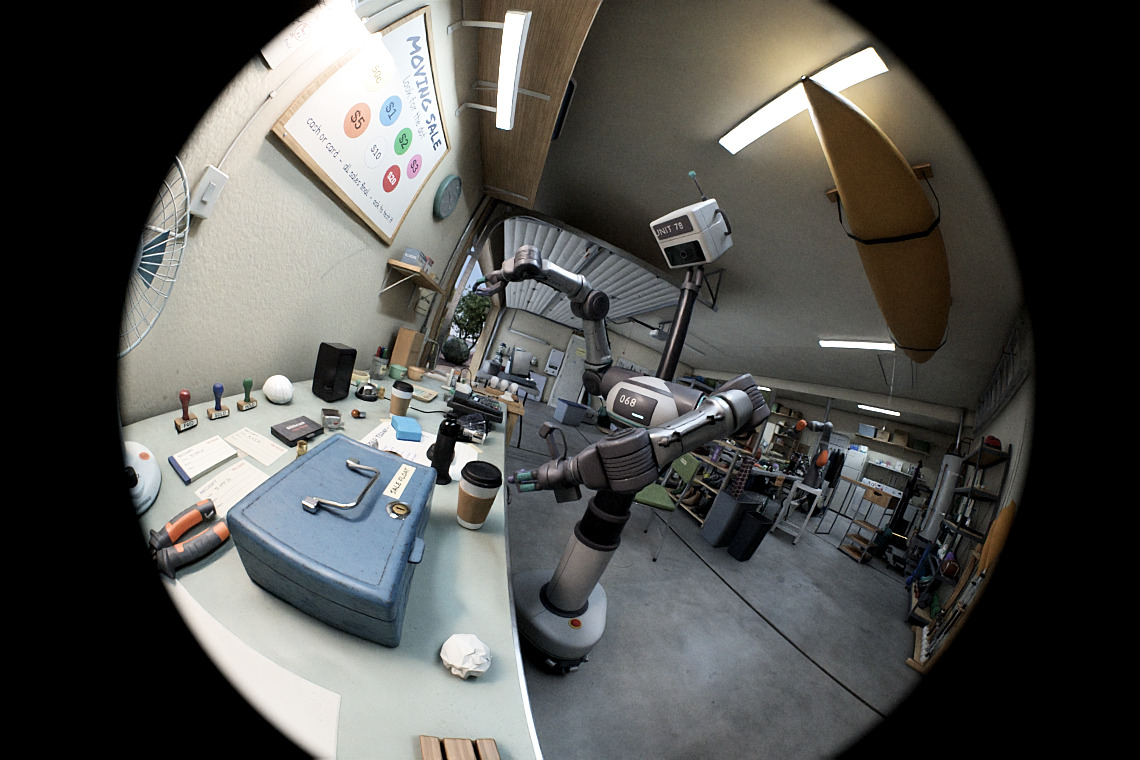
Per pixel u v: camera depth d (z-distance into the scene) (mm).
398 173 566
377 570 132
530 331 7092
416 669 100
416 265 893
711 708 346
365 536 157
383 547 159
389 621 108
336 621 90
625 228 2475
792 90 367
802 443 6065
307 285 428
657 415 593
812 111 339
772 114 578
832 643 475
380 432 513
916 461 2325
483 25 214
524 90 598
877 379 2447
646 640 778
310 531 118
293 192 228
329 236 433
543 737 248
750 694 363
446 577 236
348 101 180
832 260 1354
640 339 7724
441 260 1412
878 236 576
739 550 1661
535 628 579
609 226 2540
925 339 738
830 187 792
